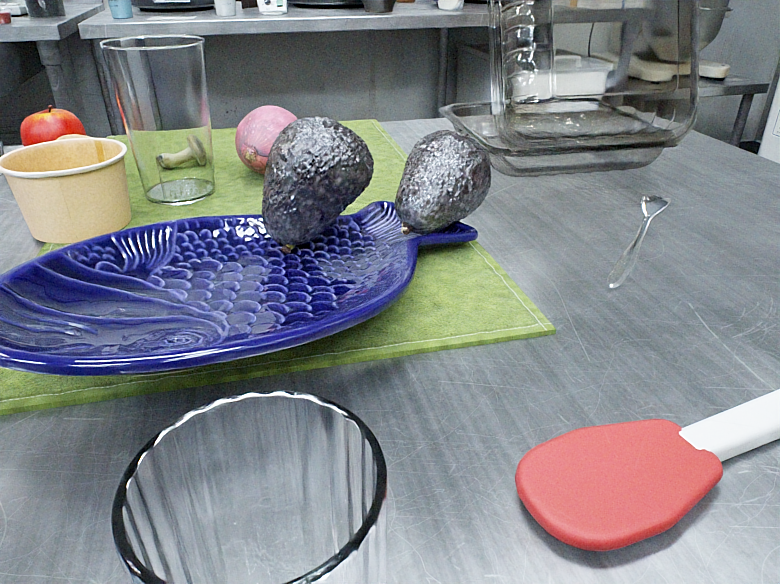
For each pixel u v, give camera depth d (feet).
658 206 1.675
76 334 0.999
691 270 1.475
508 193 1.944
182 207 1.812
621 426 0.931
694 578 0.754
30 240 1.641
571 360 1.154
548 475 0.845
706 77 8.175
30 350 0.872
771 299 1.351
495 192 1.952
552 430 0.986
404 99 8.862
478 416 1.016
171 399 1.058
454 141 1.470
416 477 0.900
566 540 0.769
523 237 1.647
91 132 8.071
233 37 7.913
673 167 2.168
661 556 0.781
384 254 1.406
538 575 0.758
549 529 0.782
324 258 1.430
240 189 1.947
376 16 5.848
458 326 1.235
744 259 1.526
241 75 8.167
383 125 2.701
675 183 2.021
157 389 1.070
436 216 1.426
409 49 8.526
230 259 1.373
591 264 1.504
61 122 2.091
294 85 8.395
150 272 1.253
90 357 0.811
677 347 1.190
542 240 1.629
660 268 1.484
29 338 0.928
